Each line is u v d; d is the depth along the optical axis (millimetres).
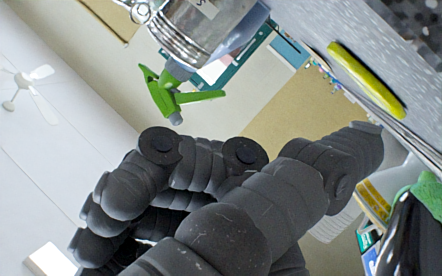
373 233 4593
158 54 5362
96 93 5654
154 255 68
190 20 375
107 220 97
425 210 353
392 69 122
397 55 96
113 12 5370
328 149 87
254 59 5096
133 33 5364
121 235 111
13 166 3336
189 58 392
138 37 5379
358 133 97
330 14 129
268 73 5091
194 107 5391
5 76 4284
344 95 4912
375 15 79
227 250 67
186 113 5432
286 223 75
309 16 189
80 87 5435
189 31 379
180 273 64
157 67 5400
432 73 80
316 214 80
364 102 499
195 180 99
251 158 102
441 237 337
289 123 5136
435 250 332
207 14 373
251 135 5278
